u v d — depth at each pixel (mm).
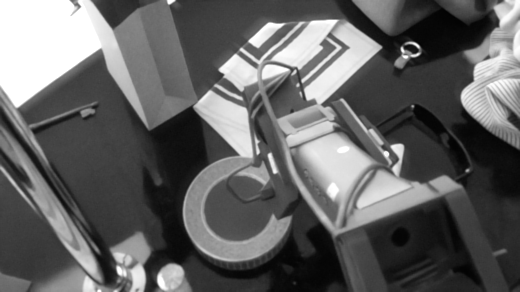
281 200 674
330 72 1052
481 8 1126
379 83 1034
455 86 1025
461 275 408
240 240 834
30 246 874
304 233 872
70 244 673
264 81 698
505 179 913
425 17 1113
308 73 1052
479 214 880
